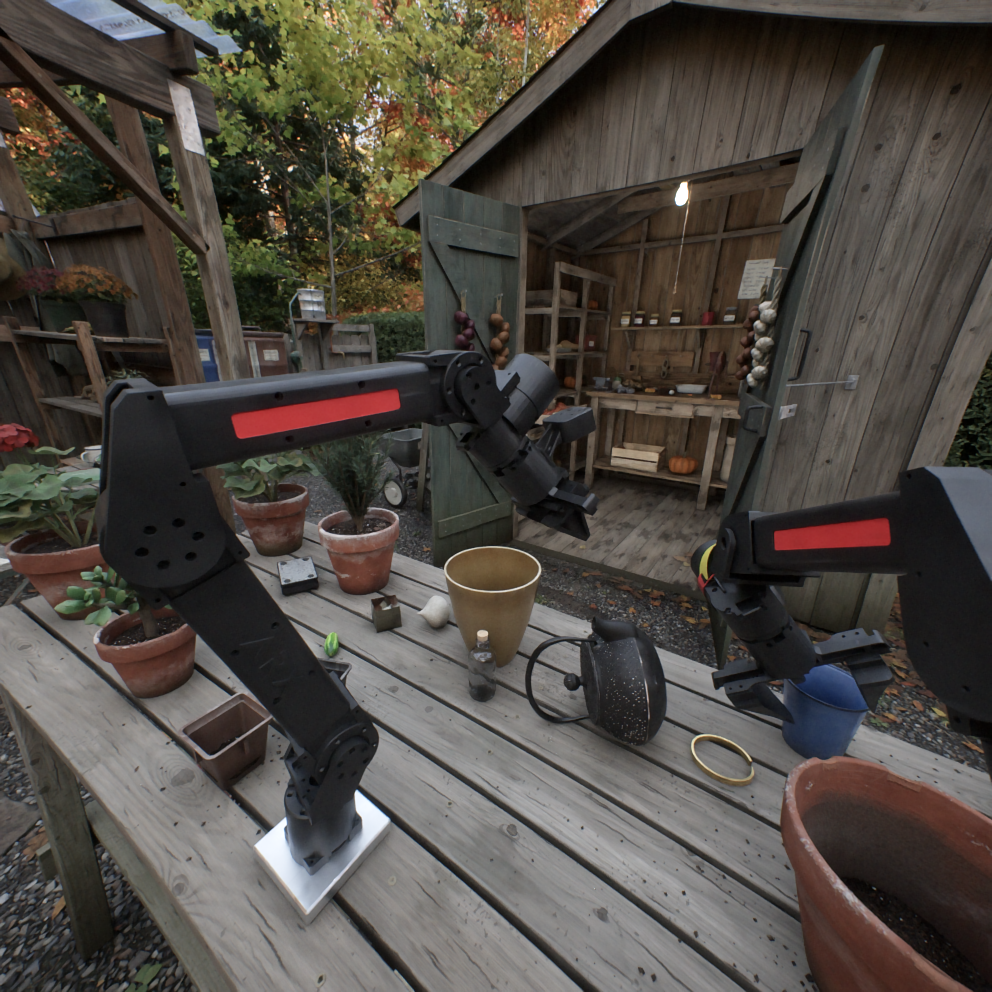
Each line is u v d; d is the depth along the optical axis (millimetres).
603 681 544
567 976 390
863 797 417
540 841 479
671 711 643
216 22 14872
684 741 597
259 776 546
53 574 787
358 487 872
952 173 1657
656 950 407
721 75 1901
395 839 479
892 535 283
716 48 1894
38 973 1081
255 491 945
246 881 450
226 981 402
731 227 3615
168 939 847
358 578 891
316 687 393
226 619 331
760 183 2986
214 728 554
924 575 243
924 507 244
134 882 923
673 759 572
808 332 1488
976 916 385
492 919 420
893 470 1909
